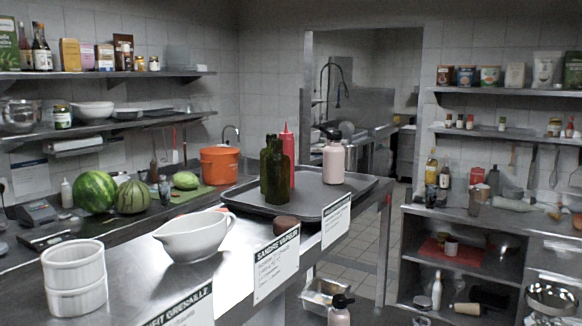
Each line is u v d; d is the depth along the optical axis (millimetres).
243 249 872
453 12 2875
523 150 2807
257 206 1046
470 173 2898
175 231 842
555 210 2606
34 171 2446
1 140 2038
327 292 1600
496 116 2855
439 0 2908
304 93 3645
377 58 6918
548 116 2693
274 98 3801
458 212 2553
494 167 2800
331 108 5624
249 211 1081
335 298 1280
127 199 2396
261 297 727
